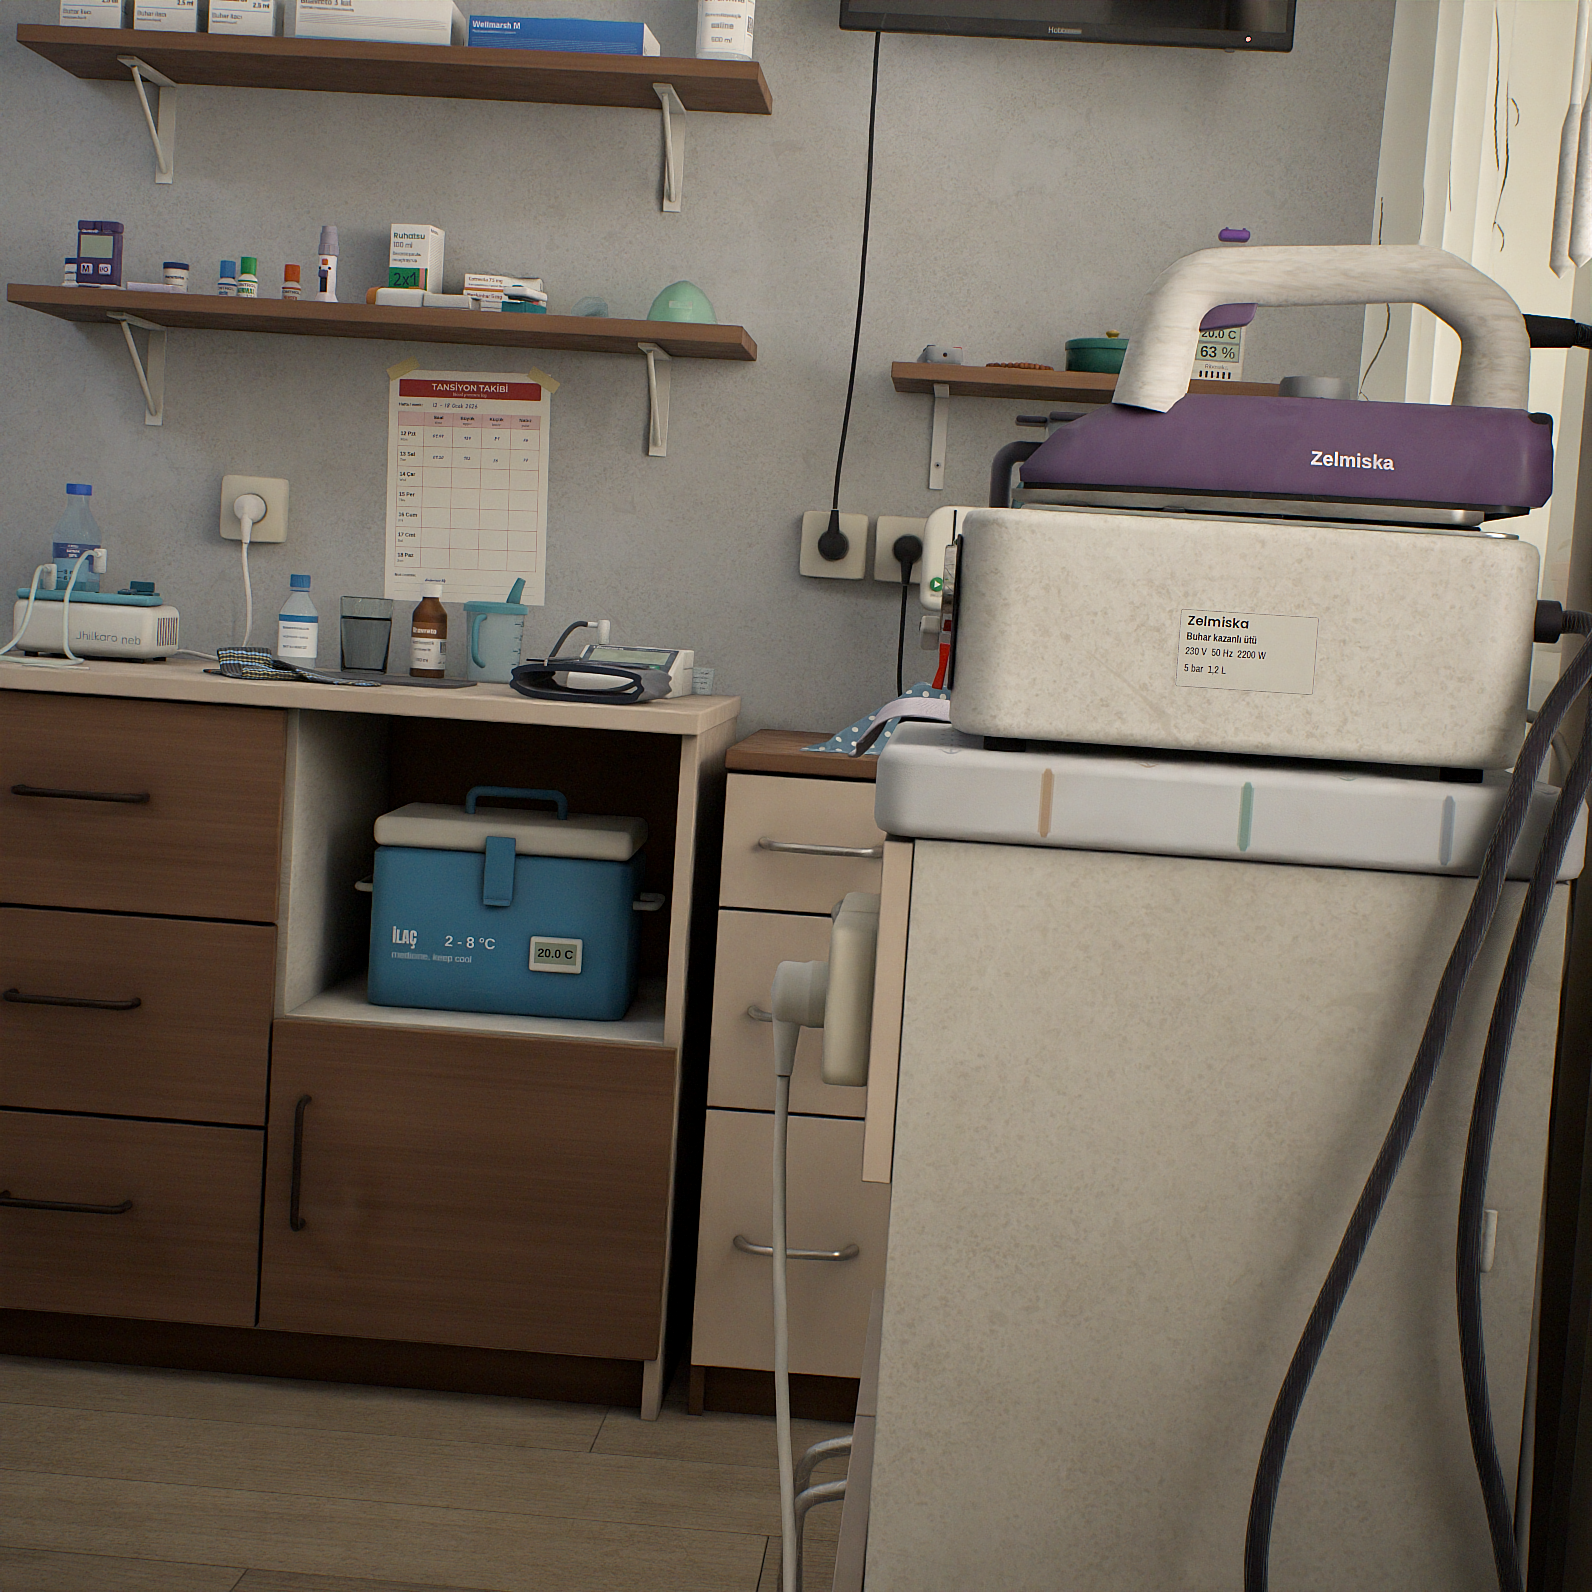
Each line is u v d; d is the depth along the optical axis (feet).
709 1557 7.929
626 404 10.515
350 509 10.625
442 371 10.554
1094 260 10.343
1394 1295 4.178
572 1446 8.864
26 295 9.938
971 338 10.400
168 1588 7.425
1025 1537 4.251
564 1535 8.034
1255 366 10.332
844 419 10.333
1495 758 4.136
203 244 10.581
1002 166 10.339
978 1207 4.213
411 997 9.436
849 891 9.036
